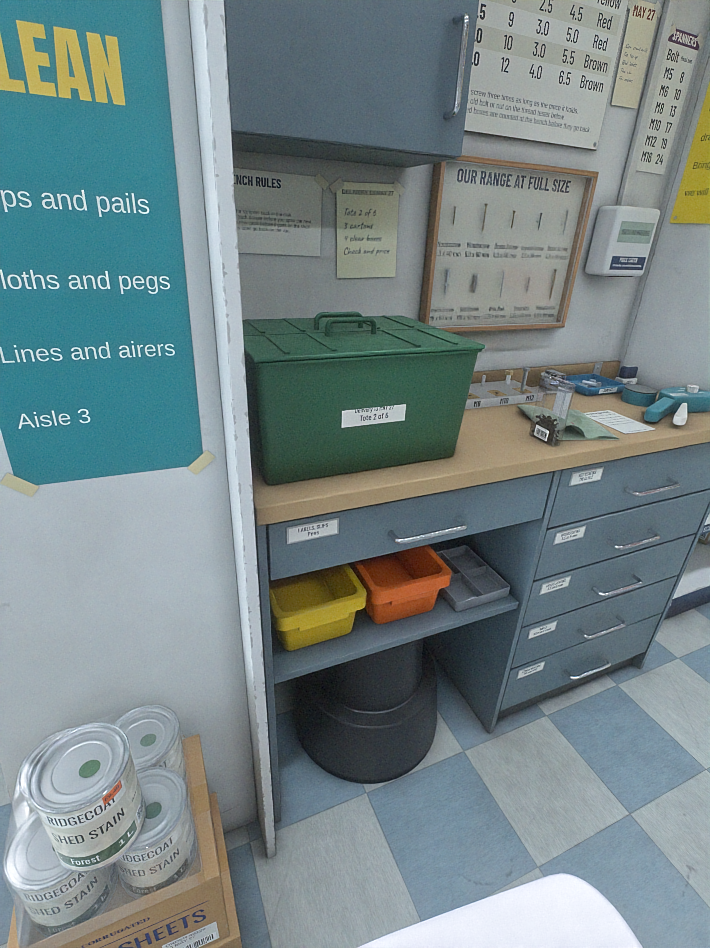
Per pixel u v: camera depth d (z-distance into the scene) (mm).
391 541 917
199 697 922
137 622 797
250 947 958
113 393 633
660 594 1456
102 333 598
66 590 724
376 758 1220
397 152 850
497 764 1317
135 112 521
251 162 934
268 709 978
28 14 458
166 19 499
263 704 870
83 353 599
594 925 383
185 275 608
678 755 1359
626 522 1212
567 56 1077
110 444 659
